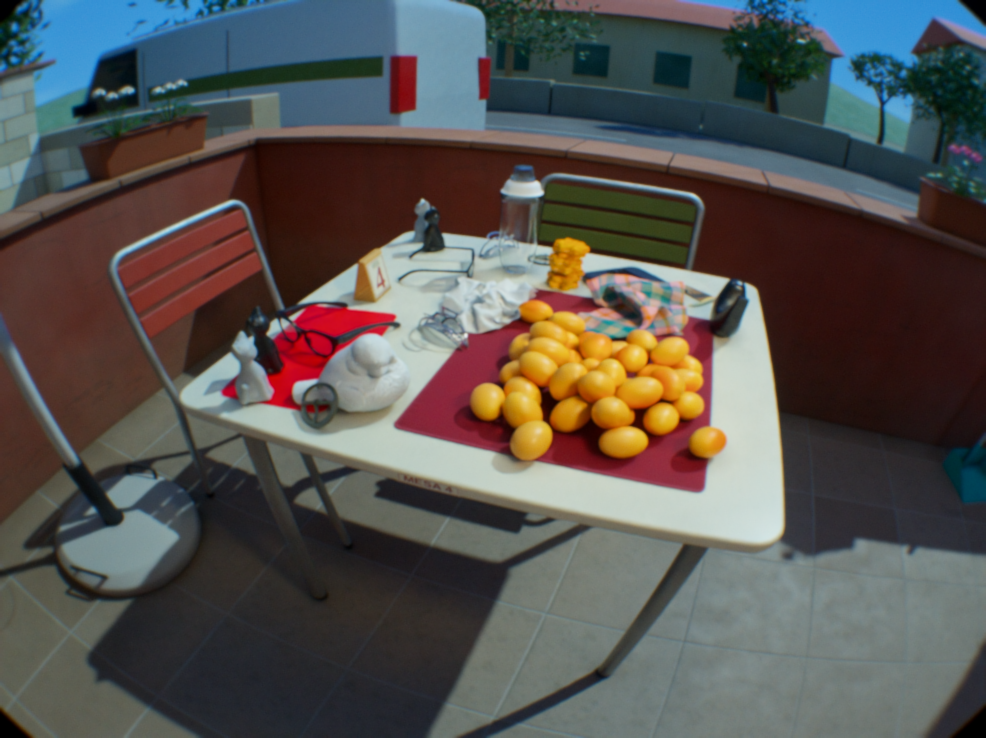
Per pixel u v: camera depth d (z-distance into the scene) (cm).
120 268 96.9
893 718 76.5
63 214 121.8
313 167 189.5
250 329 70.8
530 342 74.5
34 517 122.8
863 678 90.3
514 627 113.5
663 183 153.2
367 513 142.7
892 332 151.7
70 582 106.4
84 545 109.8
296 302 236.2
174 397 114.2
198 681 90.6
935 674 84.6
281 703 89.9
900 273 139.2
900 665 90.8
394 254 117.4
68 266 130.5
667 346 74.7
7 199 261.2
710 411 72.8
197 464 131.0
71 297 135.2
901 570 119.4
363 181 187.0
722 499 58.7
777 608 114.5
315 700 92.0
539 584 124.8
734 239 156.0
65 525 114.5
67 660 84.8
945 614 101.6
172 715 80.5
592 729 88.7
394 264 112.6
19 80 218.8
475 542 136.1
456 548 134.1
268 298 233.4
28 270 116.2
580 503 58.4
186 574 117.5
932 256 130.7
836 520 139.7
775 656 101.6
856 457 164.4
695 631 110.8
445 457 64.2
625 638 86.4
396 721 89.5
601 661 104.9
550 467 63.3
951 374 149.6
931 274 134.2
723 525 55.3
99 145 127.5
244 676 94.5
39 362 128.5
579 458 64.4
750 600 117.7
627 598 120.7
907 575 117.3
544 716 92.1
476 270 110.9
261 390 70.1
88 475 106.6
